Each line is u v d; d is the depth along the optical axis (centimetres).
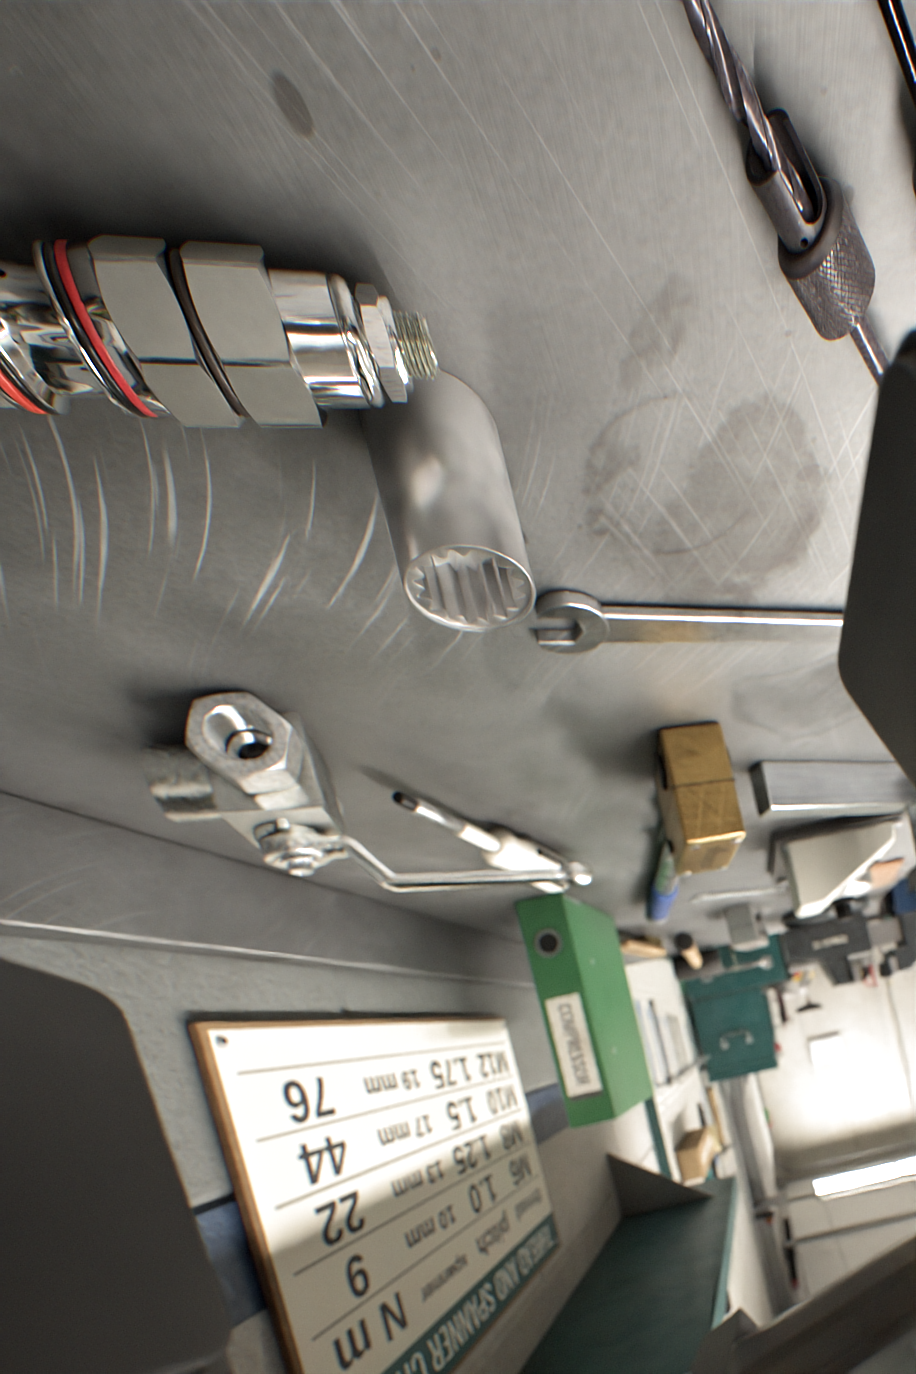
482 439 15.1
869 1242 650.2
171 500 16.1
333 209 11.5
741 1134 385.0
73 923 28.0
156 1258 5.0
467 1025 66.3
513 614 17.2
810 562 23.6
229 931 36.4
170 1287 5.0
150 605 19.0
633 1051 75.5
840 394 17.3
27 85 9.5
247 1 9.2
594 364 15.1
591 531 20.0
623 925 87.9
